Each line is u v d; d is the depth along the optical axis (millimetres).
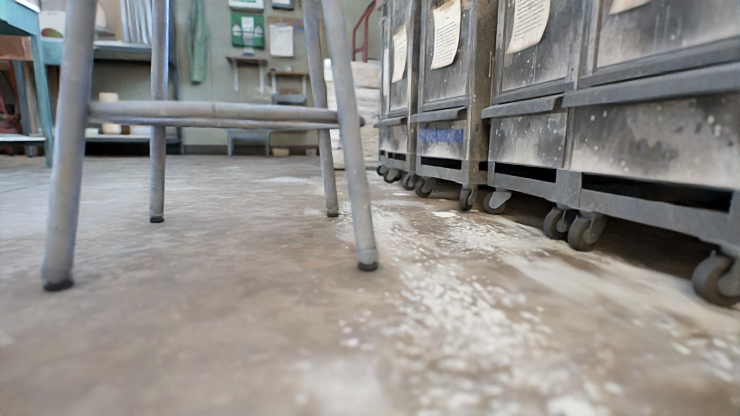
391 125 1433
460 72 941
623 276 500
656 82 437
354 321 365
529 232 735
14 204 950
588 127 574
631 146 501
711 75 379
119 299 407
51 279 420
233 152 3690
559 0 664
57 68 3348
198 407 246
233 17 3611
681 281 485
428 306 401
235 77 3701
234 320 364
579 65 594
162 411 242
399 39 1346
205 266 515
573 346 326
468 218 860
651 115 472
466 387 270
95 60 3382
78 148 427
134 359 298
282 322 361
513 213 928
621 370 293
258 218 827
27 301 399
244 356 304
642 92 454
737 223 386
